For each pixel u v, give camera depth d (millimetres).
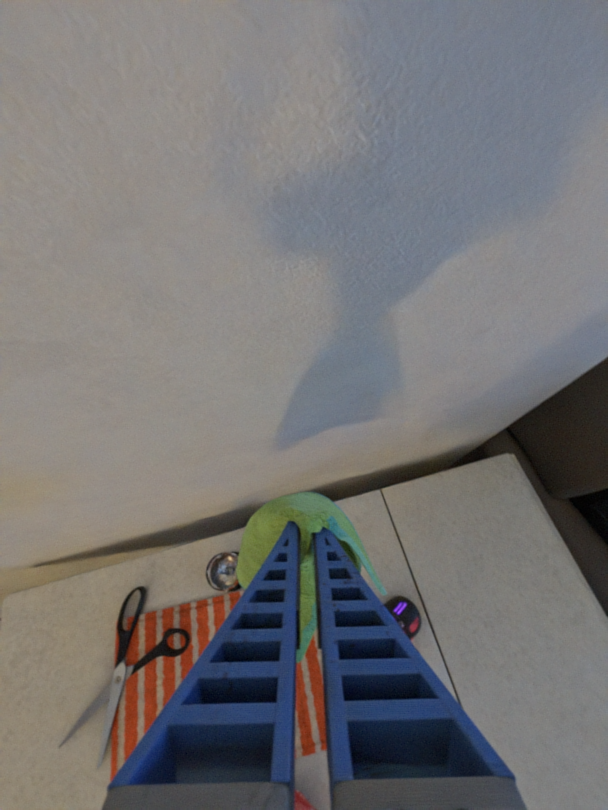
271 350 215
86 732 454
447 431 524
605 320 315
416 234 164
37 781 432
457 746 63
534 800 435
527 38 107
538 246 196
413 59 103
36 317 147
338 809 52
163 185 115
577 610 533
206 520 620
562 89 123
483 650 506
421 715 65
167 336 179
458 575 551
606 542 817
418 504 601
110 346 174
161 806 52
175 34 86
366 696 74
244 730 64
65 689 474
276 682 73
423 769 67
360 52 99
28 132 94
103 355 178
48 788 429
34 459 255
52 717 460
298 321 197
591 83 124
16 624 507
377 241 161
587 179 163
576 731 466
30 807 421
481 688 485
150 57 88
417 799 53
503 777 55
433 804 52
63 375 184
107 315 156
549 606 534
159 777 62
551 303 259
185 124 102
